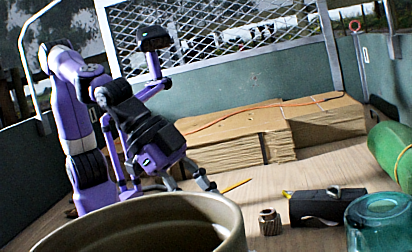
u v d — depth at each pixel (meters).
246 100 1.777
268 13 3.224
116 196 0.820
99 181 0.810
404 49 1.065
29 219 1.188
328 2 3.123
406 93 1.134
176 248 0.530
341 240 0.694
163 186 1.224
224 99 1.792
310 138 1.292
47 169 1.351
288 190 0.993
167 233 0.533
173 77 1.806
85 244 0.508
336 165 1.072
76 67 0.632
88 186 0.804
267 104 1.626
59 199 1.392
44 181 1.317
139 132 0.558
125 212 0.536
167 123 0.577
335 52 1.663
